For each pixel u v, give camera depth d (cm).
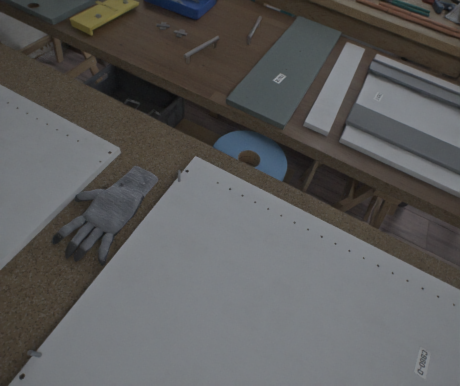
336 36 108.9
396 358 52.2
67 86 82.1
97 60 208.5
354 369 50.4
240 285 56.0
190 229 61.1
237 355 49.4
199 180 68.0
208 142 178.1
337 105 86.7
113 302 51.5
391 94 93.3
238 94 83.4
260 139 171.0
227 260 58.4
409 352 53.0
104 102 80.5
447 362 52.9
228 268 57.5
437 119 89.2
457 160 78.9
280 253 60.6
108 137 73.9
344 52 103.7
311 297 56.4
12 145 66.8
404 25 106.8
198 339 50.0
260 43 102.9
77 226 58.4
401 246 67.2
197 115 190.3
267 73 90.6
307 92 90.9
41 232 58.5
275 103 83.3
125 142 73.7
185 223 61.7
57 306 51.6
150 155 72.5
